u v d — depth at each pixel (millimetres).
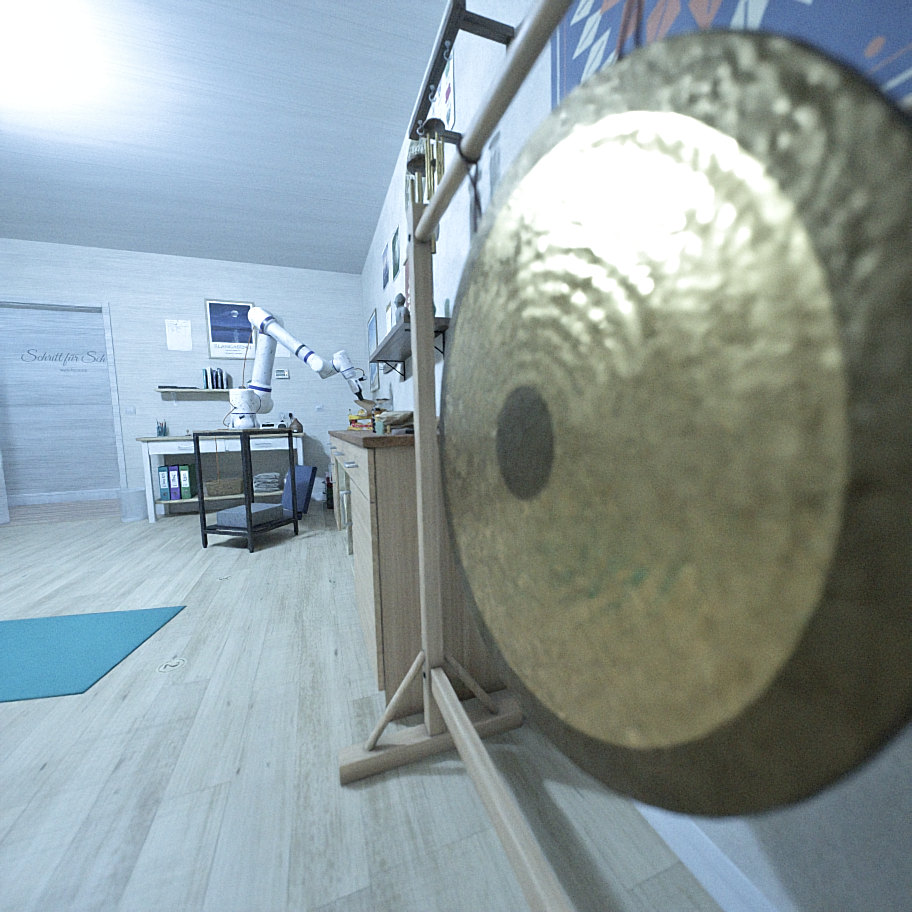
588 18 832
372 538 1038
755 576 230
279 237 3523
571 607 395
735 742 246
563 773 918
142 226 3274
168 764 971
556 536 413
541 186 421
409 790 885
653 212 287
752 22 539
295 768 950
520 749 988
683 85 263
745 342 230
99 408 4834
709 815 266
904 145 168
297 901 683
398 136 2331
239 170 2599
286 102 2067
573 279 373
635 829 788
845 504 190
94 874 733
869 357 180
